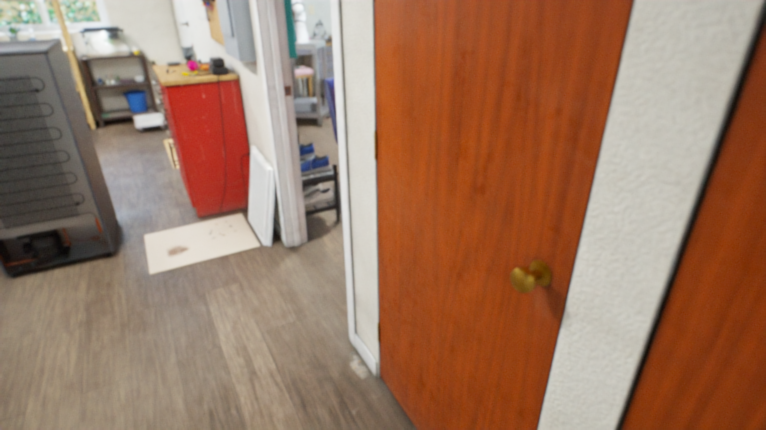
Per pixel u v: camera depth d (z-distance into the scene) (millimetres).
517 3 769
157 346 2003
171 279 2458
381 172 1384
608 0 626
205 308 2236
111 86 4984
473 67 904
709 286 599
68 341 2033
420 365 1456
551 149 776
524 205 866
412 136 1173
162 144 4547
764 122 505
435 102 1048
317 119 5363
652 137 612
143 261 2620
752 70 504
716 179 562
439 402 1394
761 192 523
